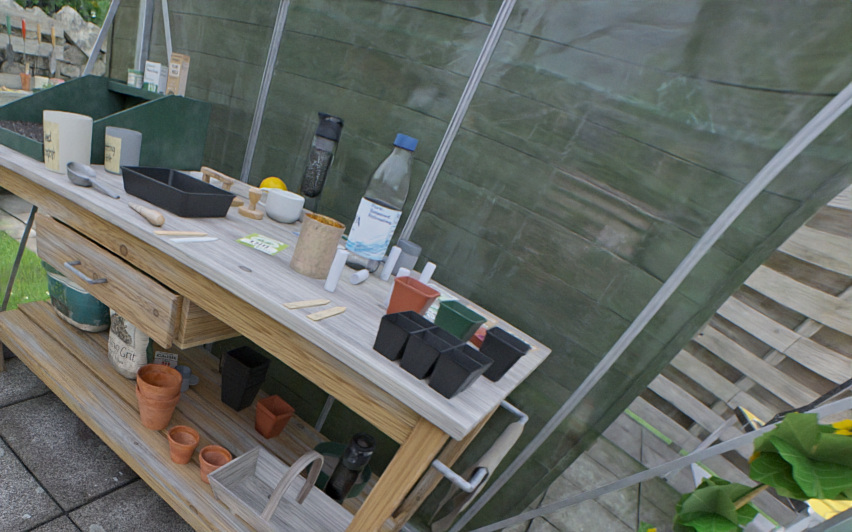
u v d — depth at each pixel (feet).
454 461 3.797
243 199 3.621
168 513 4.598
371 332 2.095
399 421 1.967
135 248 2.602
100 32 3.651
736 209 2.004
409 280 2.308
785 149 1.815
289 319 2.002
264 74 3.435
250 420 4.614
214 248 2.382
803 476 1.631
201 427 4.338
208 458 3.804
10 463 4.483
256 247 2.590
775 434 1.730
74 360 4.548
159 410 3.868
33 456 4.622
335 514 3.648
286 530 3.599
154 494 4.723
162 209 2.739
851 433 1.494
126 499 4.575
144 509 4.549
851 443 1.489
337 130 3.081
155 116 3.378
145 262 2.603
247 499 3.721
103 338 4.992
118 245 2.695
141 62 4.124
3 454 4.538
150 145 3.553
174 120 3.521
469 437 3.591
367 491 4.331
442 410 1.719
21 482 4.358
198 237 2.461
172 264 2.458
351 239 2.733
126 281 2.707
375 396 1.991
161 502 4.674
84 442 4.966
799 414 1.640
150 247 2.511
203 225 2.678
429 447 1.890
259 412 4.309
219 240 2.520
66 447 4.839
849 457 1.540
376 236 2.633
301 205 3.235
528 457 3.639
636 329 2.661
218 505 3.673
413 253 2.899
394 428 2.002
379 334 1.883
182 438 3.890
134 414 4.188
